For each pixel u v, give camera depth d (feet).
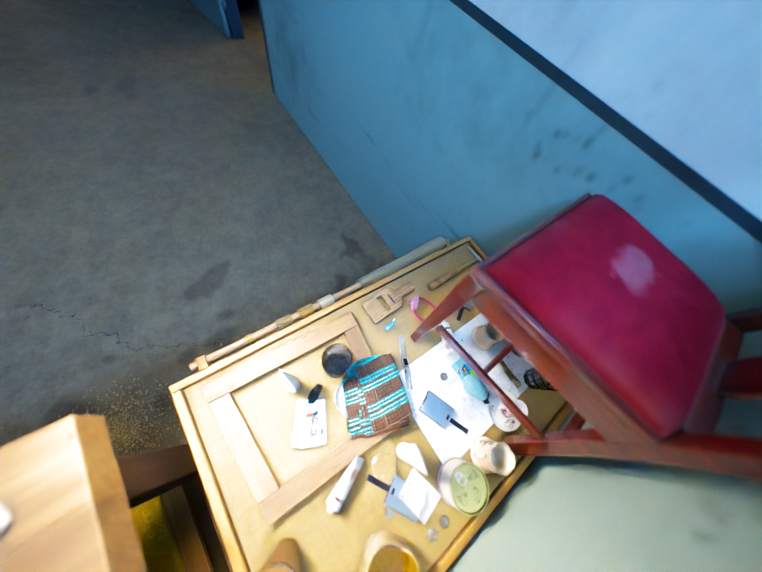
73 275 4.024
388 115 3.892
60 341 3.607
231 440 1.891
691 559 1.145
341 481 1.885
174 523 2.564
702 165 1.688
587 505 1.679
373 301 2.675
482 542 1.943
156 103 6.097
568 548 1.515
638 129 1.850
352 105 4.525
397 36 3.166
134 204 4.798
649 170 1.894
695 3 1.463
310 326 2.473
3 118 5.004
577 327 1.252
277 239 5.145
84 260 4.160
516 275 1.344
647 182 1.929
